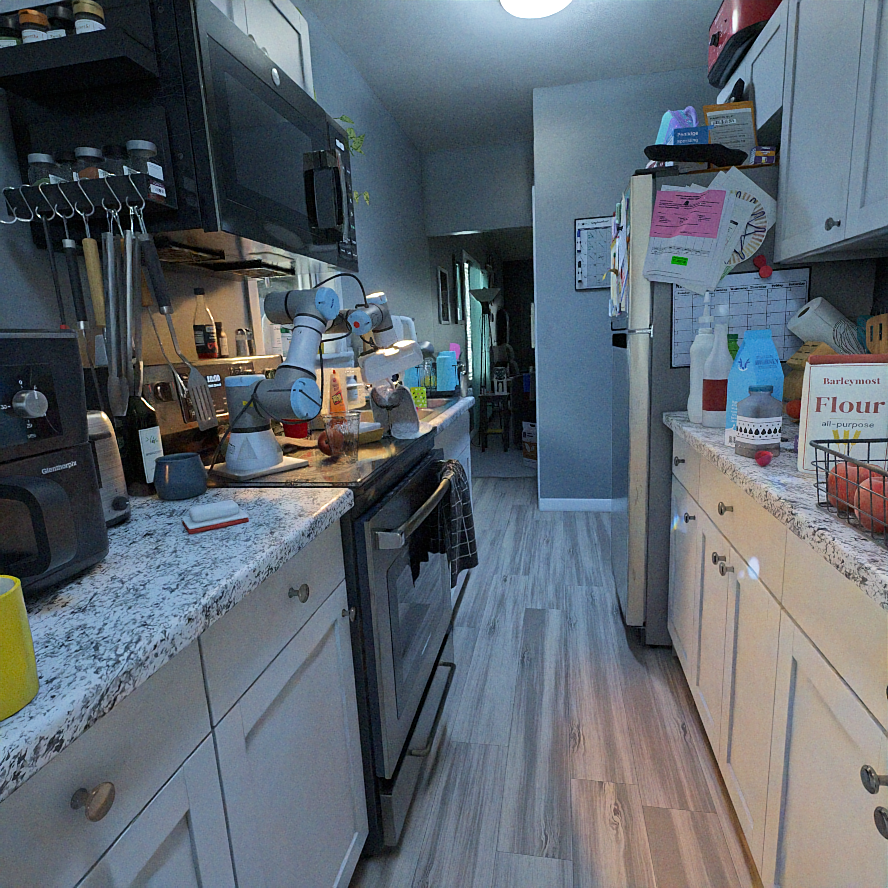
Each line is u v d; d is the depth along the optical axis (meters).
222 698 0.726
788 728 0.975
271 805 0.860
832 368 1.003
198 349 1.549
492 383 7.913
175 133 1.030
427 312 4.573
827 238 1.407
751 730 1.178
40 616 0.620
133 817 0.573
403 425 1.747
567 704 1.833
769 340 1.258
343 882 1.118
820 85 1.452
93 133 1.052
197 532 0.876
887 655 0.670
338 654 1.120
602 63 3.080
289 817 0.916
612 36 2.803
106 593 0.671
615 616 2.382
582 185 3.408
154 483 1.072
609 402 3.640
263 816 0.836
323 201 1.510
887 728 0.671
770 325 1.806
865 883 0.724
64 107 1.058
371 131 3.232
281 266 1.610
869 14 1.208
